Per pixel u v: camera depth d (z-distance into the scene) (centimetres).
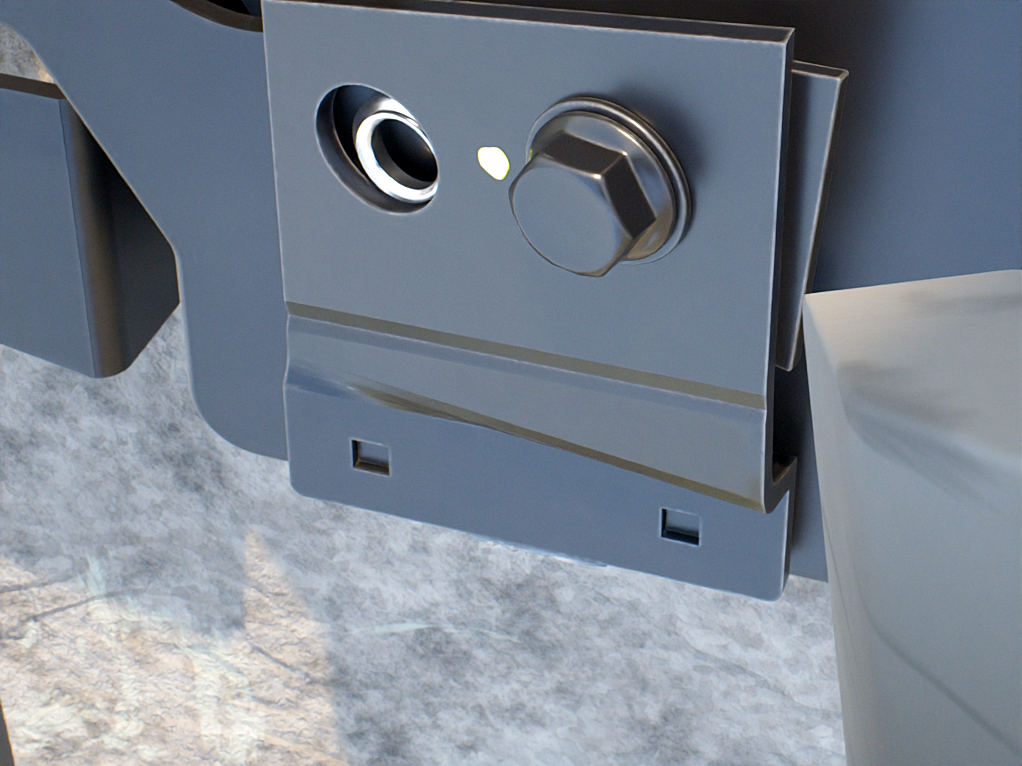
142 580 42.8
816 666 40.1
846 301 13.1
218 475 41.0
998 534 10.2
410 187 29.0
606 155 26.2
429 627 41.8
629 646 40.9
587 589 40.4
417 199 28.8
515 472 30.8
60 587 43.4
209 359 32.0
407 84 27.7
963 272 28.3
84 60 29.8
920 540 10.9
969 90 27.0
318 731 43.9
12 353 40.6
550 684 41.9
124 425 40.9
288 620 42.5
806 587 39.3
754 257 26.5
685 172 26.4
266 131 29.7
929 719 11.2
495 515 31.3
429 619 41.7
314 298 30.2
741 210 26.3
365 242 29.3
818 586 39.2
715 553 30.7
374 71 27.9
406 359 30.0
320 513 40.9
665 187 26.3
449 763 43.6
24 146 32.6
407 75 27.7
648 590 40.1
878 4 26.7
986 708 10.7
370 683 42.9
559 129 26.5
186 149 30.2
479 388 29.7
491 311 28.9
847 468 11.6
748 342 27.1
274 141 29.2
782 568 30.6
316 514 41.0
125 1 29.2
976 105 27.1
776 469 29.5
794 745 41.2
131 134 30.3
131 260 34.2
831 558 13.8
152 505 41.8
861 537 11.4
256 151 29.9
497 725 42.7
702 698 41.2
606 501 30.7
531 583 40.7
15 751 46.2
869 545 11.3
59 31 29.7
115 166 30.6
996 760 10.8
